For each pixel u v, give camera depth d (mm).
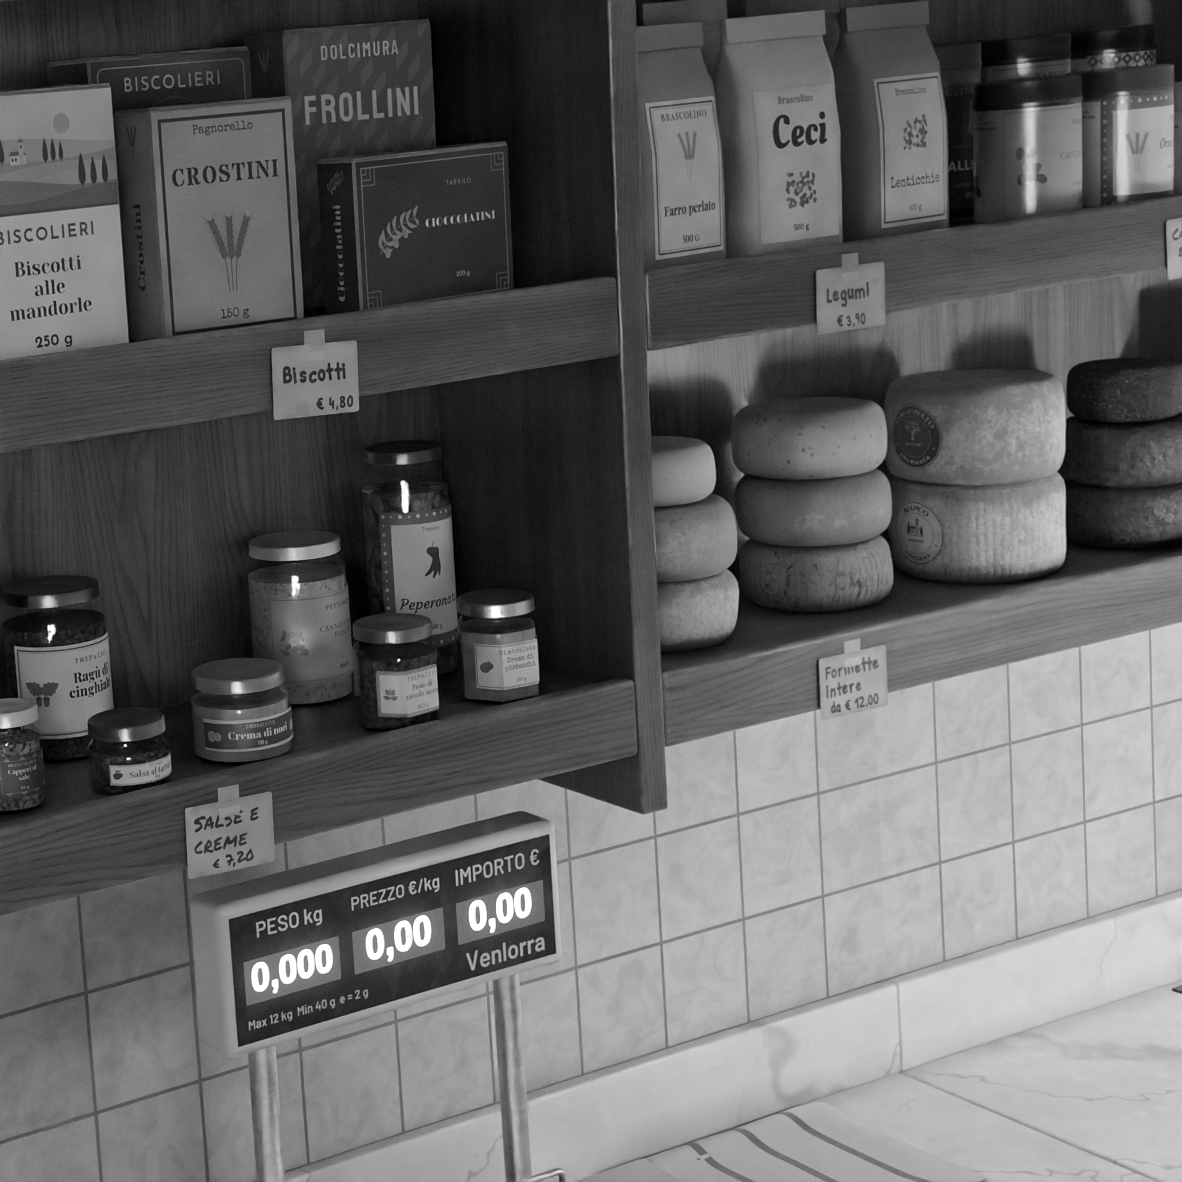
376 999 1874
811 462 2090
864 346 2316
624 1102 2247
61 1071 1969
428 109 1943
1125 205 2115
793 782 2332
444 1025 2156
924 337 2352
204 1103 2040
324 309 1915
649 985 2268
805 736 2334
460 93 1998
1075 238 2089
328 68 1900
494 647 1893
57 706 1826
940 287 2020
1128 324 2484
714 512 2012
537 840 1937
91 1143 1990
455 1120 2164
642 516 1892
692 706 1936
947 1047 2444
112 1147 2000
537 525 1986
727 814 2295
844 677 2010
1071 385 2304
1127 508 2269
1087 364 2316
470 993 2167
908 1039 2417
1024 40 2256
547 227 1923
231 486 1990
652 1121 2266
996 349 2399
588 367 1902
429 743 1814
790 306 1944
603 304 1853
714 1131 2304
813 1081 2360
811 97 1991
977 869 2462
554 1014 2216
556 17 1880
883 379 2332
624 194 1852
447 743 1822
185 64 1836
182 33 1926
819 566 2107
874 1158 2227
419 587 1983
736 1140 2263
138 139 1727
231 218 1744
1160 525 2264
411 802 1811
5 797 1709
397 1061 2135
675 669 1927
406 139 1938
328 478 2036
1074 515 2303
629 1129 2253
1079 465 2289
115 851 1690
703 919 2293
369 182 1801
